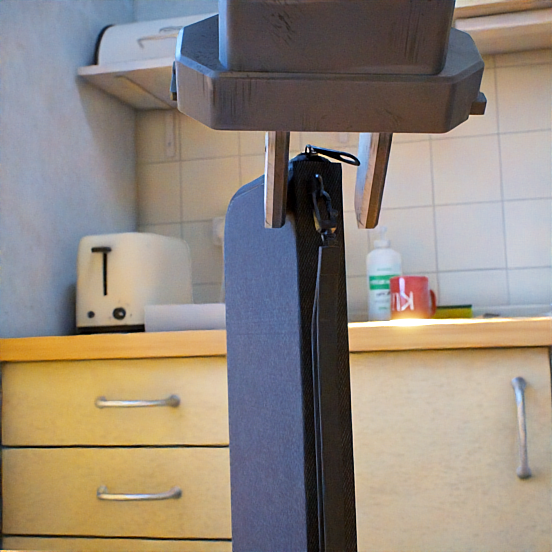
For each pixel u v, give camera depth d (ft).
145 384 4.481
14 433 4.633
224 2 0.970
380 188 1.183
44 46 5.435
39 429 4.601
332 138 6.386
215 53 1.047
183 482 4.391
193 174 6.619
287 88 1.023
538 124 6.047
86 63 6.000
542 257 5.970
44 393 4.610
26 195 5.124
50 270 5.353
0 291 4.798
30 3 5.295
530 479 4.003
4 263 4.853
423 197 6.194
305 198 1.236
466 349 4.118
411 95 1.037
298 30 0.984
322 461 1.165
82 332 5.214
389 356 4.199
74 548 4.501
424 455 4.123
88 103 5.996
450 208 6.144
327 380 1.179
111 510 4.470
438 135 6.204
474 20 5.344
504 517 4.016
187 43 1.065
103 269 5.174
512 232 6.030
